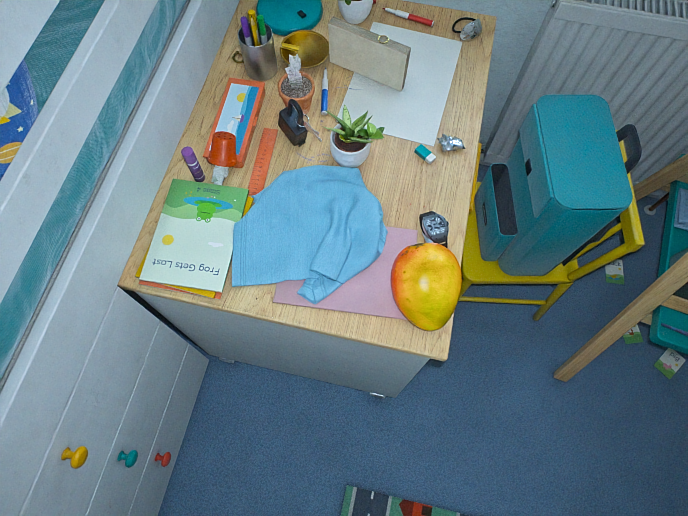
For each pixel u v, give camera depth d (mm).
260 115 1024
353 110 1031
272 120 1020
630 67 1164
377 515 1318
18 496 689
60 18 728
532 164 998
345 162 936
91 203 761
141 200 853
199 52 953
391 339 844
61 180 639
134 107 830
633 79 1195
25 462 689
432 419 1425
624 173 933
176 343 1152
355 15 1090
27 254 635
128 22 709
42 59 697
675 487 1362
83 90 645
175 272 868
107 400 883
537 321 1541
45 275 680
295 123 946
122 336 888
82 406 805
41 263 667
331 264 861
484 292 1577
